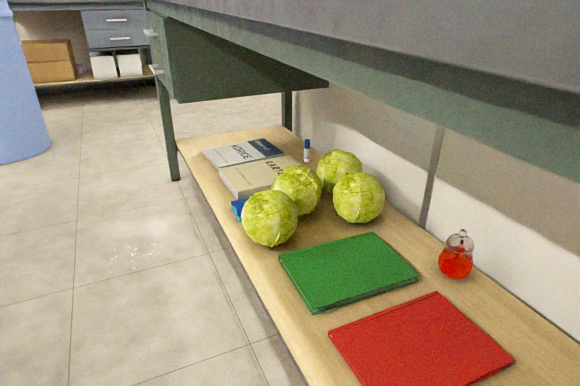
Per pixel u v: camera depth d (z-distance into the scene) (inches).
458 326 33.68
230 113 117.07
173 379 38.50
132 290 49.63
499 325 34.57
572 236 34.62
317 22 12.03
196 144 72.99
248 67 54.62
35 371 39.28
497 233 41.86
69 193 72.44
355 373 30.15
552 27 5.84
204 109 120.77
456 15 7.34
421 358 30.79
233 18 24.00
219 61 52.59
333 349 32.25
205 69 52.27
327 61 14.84
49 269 53.19
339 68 14.17
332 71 14.65
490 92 8.70
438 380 29.08
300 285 37.86
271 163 61.69
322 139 74.26
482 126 9.07
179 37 49.21
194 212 66.57
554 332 33.93
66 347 41.83
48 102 127.98
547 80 6.05
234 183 55.52
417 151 50.84
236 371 39.34
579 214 33.70
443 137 46.23
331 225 48.77
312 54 15.80
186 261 54.87
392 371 29.75
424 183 50.82
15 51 80.92
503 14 6.49
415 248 44.60
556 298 37.16
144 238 59.74
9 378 38.62
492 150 40.39
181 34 49.16
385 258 41.62
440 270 41.19
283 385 38.00
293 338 33.24
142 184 75.74
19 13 125.18
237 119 111.92
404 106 11.39
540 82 6.16
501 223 41.14
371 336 32.70
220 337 43.12
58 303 47.56
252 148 68.96
